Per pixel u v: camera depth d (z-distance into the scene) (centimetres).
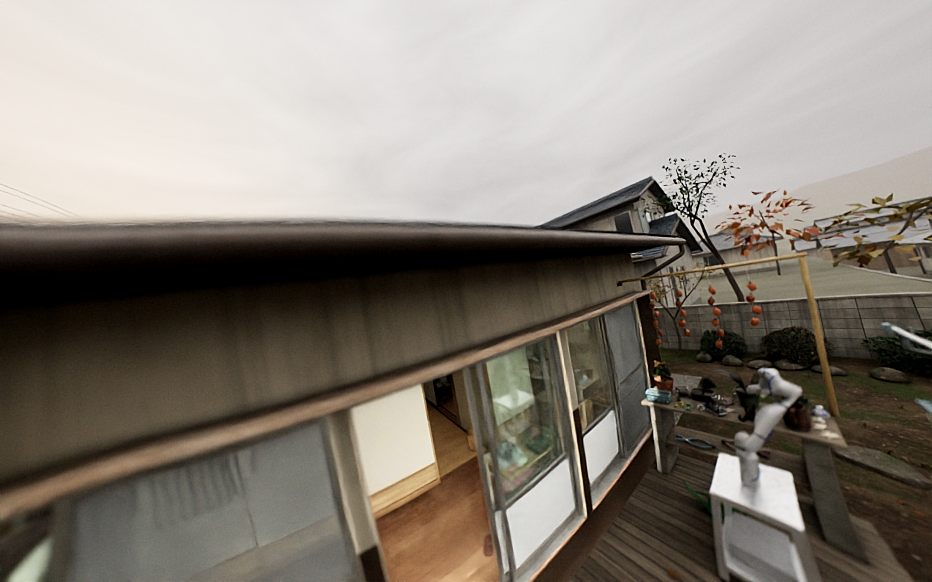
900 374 270.4
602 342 247.7
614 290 256.2
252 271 77.2
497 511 147.6
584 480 183.3
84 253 36.6
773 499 105.9
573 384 192.0
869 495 163.9
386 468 227.7
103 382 63.8
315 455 97.1
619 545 150.9
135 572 62.7
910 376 278.9
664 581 122.5
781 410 111.2
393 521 209.8
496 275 163.7
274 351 92.5
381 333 116.9
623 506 181.6
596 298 231.9
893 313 308.6
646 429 265.4
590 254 237.3
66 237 35.5
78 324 62.7
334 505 97.0
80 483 49.1
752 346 452.5
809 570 92.0
